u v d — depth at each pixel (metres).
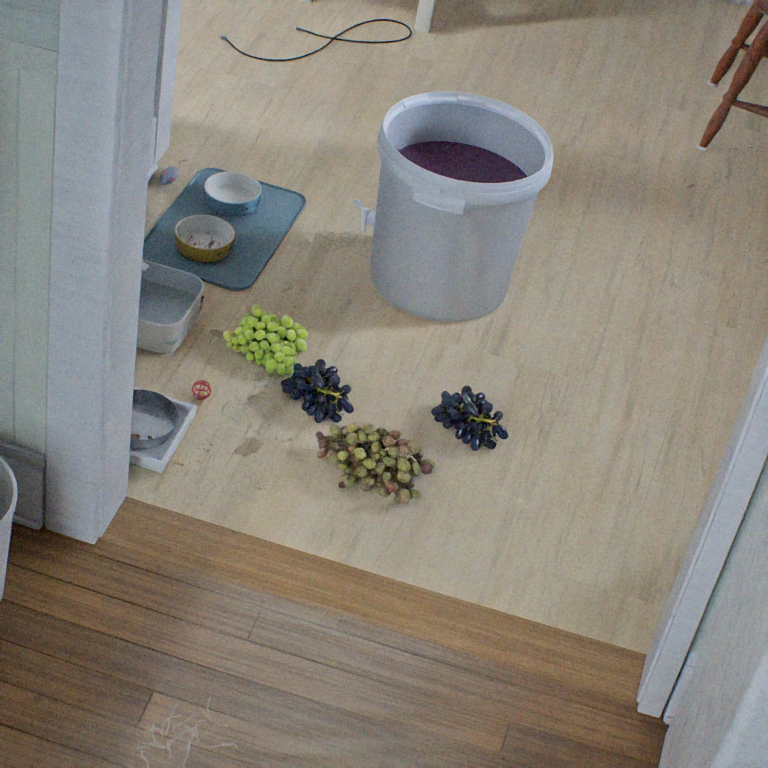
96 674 2.788
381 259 3.627
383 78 4.391
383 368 3.497
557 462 3.356
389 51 4.505
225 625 2.913
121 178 2.516
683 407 3.543
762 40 4.155
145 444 3.172
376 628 2.959
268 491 3.177
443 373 3.513
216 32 4.455
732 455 2.523
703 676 2.534
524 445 3.380
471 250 3.506
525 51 4.617
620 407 3.513
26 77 2.441
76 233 2.575
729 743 2.084
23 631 2.833
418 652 2.931
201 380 3.340
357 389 3.435
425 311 3.625
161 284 3.539
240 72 4.313
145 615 2.903
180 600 2.941
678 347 3.698
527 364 3.576
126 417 2.949
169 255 3.676
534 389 3.517
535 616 3.034
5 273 2.689
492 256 3.541
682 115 4.480
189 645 2.867
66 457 2.885
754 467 2.500
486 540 3.162
